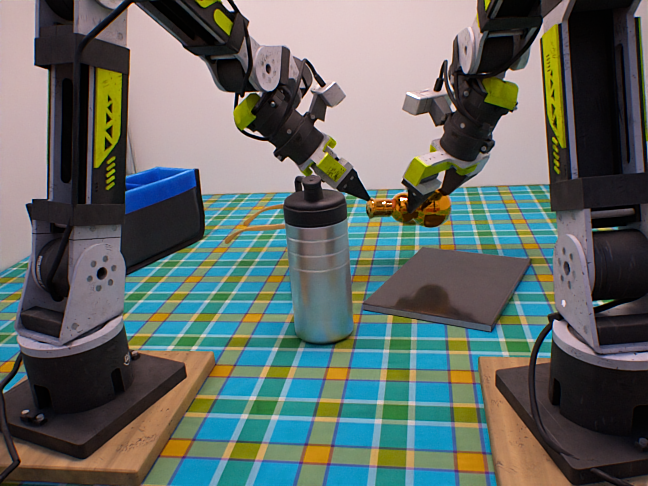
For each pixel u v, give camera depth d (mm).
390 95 1305
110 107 554
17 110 1080
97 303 563
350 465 514
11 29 1070
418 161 774
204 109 1382
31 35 1123
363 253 995
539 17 656
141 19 1334
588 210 469
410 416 572
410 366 655
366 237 1070
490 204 1207
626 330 464
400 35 1260
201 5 637
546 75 508
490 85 743
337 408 592
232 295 871
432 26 1245
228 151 1408
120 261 581
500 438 507
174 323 798
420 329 733
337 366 666
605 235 484
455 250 978
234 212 1286
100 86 539
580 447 468
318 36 1287
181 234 1076
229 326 777
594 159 516
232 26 682
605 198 467
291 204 665
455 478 491
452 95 791
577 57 515
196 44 721
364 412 583
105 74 542
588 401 479
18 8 1089
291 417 584
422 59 1270
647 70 1211
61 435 530
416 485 486
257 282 910
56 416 558
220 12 664
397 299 794
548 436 477
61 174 586
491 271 860
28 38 1114
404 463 511
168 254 1052
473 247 985
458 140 795
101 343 556
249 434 564
